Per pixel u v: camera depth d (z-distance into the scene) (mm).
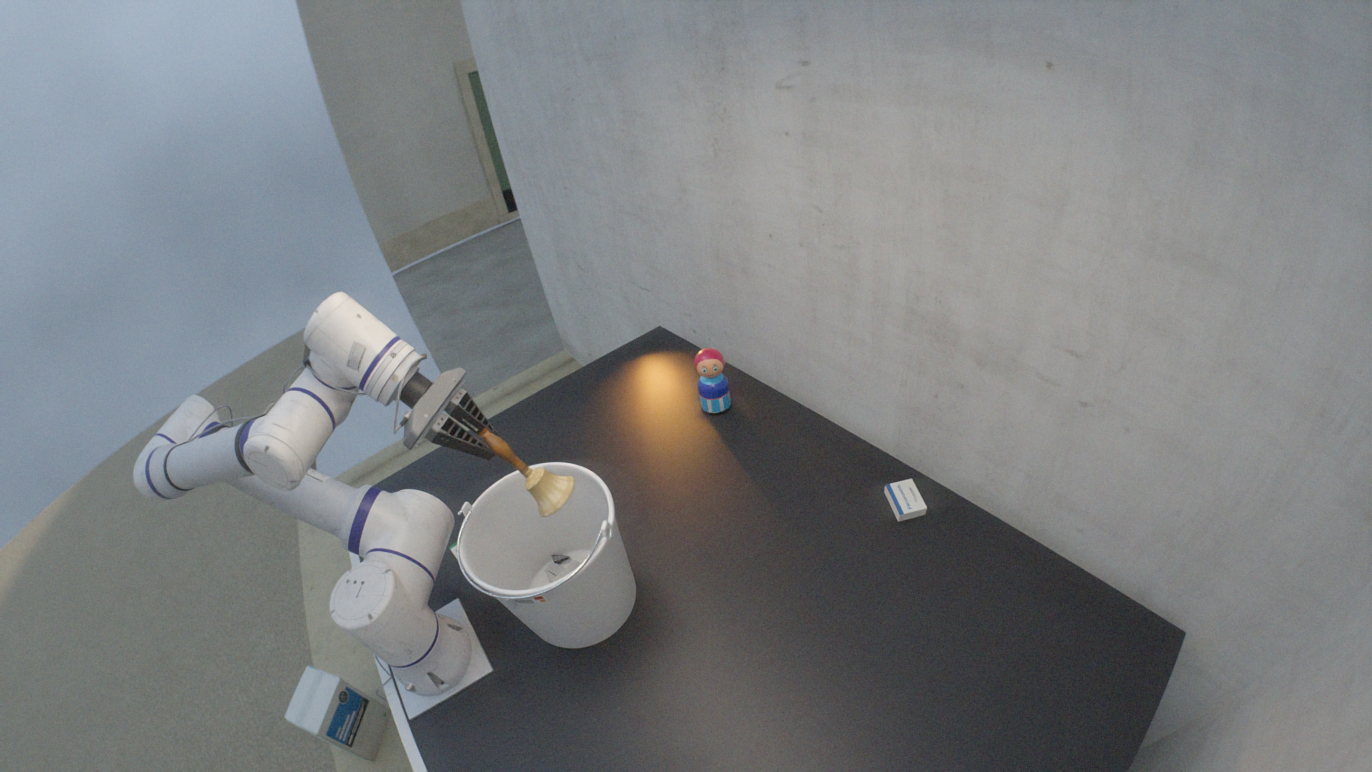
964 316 939
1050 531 958
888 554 1002
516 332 4028
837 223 1101
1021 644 759
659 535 1155
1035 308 792
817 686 804
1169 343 587
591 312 2736
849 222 1071
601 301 2535
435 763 738
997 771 585
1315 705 267
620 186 1811
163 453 635
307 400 607
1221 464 553
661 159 1520
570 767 734
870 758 672
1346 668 236
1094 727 577
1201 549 620
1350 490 318
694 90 1233
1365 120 168
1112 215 591
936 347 1038
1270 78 274
